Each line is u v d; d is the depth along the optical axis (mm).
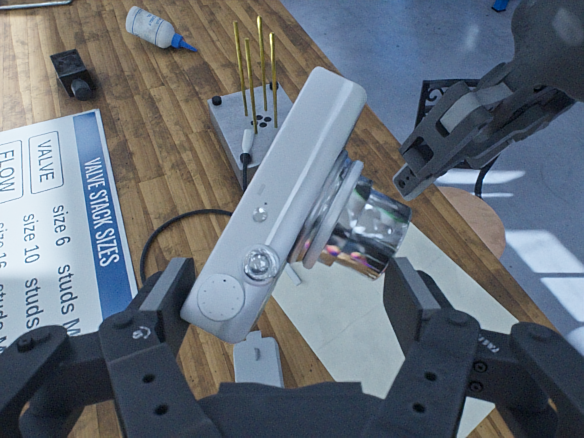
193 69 705
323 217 133
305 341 415
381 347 412
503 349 97
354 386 82
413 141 221
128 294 443
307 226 132
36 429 92
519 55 185
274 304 440
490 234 936
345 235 137
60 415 95
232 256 124
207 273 122
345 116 134
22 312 430
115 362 79
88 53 732
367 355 407
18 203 519
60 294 443
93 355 95
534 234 1526
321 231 134
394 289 132
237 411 74
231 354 407
